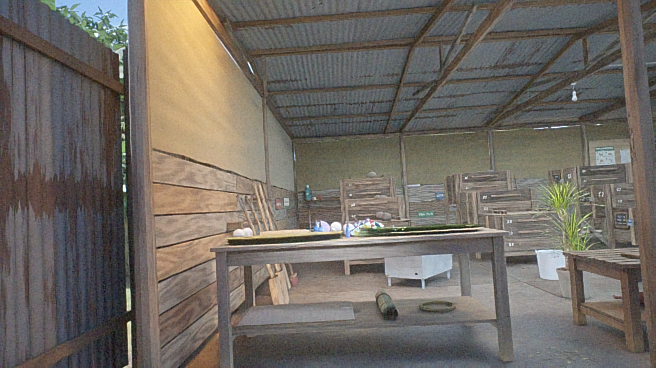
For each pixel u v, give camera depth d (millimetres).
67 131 2006
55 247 1879
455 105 8251
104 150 2313
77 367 1964
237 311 3767
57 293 1877
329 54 6038
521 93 7482
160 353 2045
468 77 7041
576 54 6451
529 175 9221
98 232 2210
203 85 3144
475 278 4669
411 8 4397
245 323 2477
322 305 2816
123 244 2446
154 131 2244
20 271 1666
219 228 3305
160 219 2225
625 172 6969
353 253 2345
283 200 7199
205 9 3240
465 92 7631
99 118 2287
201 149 3015
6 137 1629
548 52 6337
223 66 3770
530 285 4144
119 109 2491
